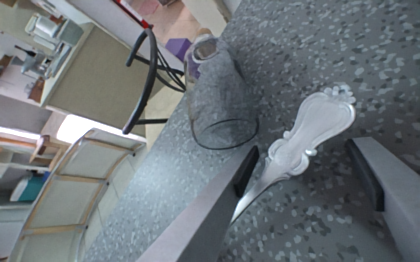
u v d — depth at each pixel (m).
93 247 0.162
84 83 1.018
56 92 0.954
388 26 0.082
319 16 0.107
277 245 0.078
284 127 0.095
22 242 1.576
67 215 1.837
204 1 0.208
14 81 3.632
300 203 0.078
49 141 2.993
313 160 0.081
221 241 0.050
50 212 1.725
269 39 0.124
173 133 0.152
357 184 0.069
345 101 0.061
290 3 0.125
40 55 1.637
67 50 0.990
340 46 0.093
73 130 3.738
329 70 0.091
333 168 0.076
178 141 0.144
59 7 1.184
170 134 0.154
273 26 0.127
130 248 0.133
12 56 3.384
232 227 0.092
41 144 2.706
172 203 0.124
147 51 1.040
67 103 1.005
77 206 1.897
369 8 0.091
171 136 0.152
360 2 0.095
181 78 1.039
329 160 0.077
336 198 0.071
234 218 0.076
